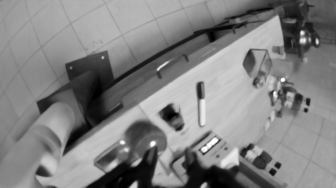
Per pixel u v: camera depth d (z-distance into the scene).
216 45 0.502
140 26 1.045
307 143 0.427
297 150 0.452
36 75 0.764
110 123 0.280
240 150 0.574
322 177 0.206
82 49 0.903
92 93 0.571
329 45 0.715
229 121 0.452
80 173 0.273
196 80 0.341
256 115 0.548
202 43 1.104
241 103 0.458
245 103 0.471
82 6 0.789
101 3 0.849
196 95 0.354
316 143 0.375
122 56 1.058
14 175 0.054
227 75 0.386
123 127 0.294
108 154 0.291
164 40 1.165
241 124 0.500
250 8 1.529
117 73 1.078
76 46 0.874
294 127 0.569
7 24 0.437
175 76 0.334
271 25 0.455
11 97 0.652
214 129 0.426
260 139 0.679
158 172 0.378
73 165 0.261
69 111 0.297
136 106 0.294
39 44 0.711
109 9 0.895
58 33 0.770
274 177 0.439
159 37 1.139
